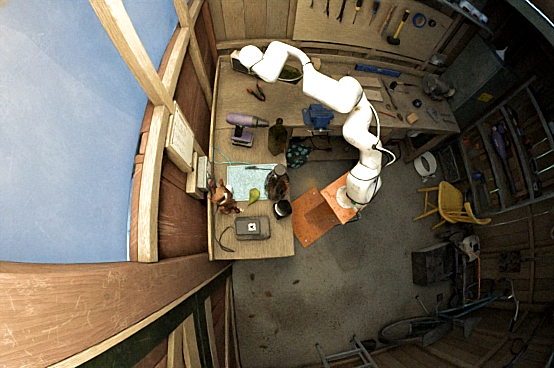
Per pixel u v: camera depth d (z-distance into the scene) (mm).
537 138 794
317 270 1782
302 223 1916
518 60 798
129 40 316
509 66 759
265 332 1568
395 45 1210
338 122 1261
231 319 1450
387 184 2075
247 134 1127
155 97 508
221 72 1381
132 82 471
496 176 1210
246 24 1155
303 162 1936
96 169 343
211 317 870
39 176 188
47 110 197
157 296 391
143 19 457
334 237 1887
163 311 398
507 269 1032
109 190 386
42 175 194
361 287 1718
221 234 1018
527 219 929
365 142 587
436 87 1253
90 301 187
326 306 1661
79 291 172
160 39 602
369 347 1421
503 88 905
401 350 1293
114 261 364
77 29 217
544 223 681
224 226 1038
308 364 1438
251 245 1011
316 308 1656
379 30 1103
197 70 952
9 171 126
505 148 1131
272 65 590
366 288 1713
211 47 1263
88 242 292
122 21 273
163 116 543
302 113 1264
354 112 634
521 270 866
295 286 1730
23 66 123
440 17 845
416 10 862
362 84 1364
